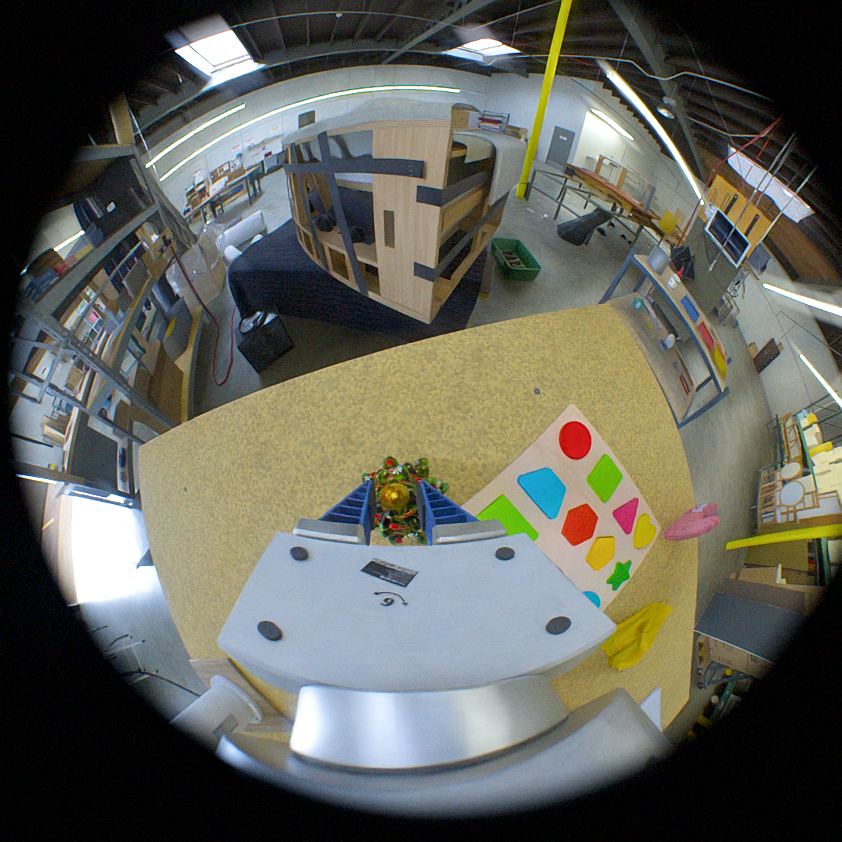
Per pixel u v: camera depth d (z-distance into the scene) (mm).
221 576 146
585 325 402
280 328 1193
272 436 269
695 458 1240
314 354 1363
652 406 342
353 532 79
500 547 71
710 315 2739
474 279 1012
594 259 2212
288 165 563
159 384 649
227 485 225
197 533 167
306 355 1356
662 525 240
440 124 286
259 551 194
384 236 640
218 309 1488
